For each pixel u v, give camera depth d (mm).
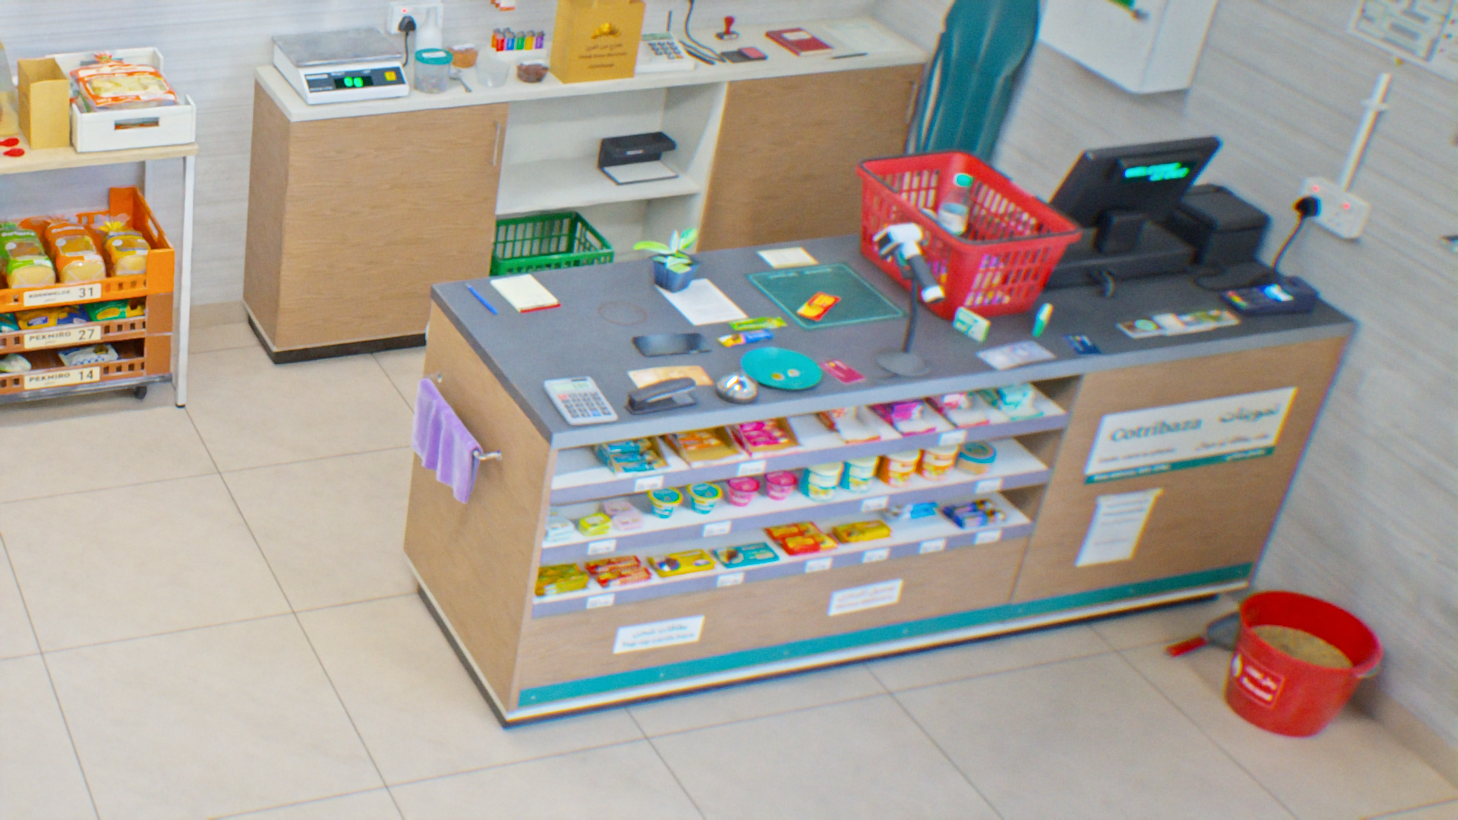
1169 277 4437
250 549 4832
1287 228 4464
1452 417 4106
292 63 5218
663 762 4204
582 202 5575
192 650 4488
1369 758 4276
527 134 5737
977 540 4317
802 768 4200
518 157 5771
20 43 5151
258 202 5491
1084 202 4334
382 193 5325
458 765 4179
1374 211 4231
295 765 4166
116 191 5437
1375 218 4231
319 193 5268
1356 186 4268
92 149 4894
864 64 5554
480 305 4238
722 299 4290
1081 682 4474
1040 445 4299
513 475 4008
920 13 5647
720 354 4082
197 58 5319
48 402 5398
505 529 4082
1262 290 4336
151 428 5297
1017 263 4164
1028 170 5283
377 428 5328
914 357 4049
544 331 4146
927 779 4180
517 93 5278
